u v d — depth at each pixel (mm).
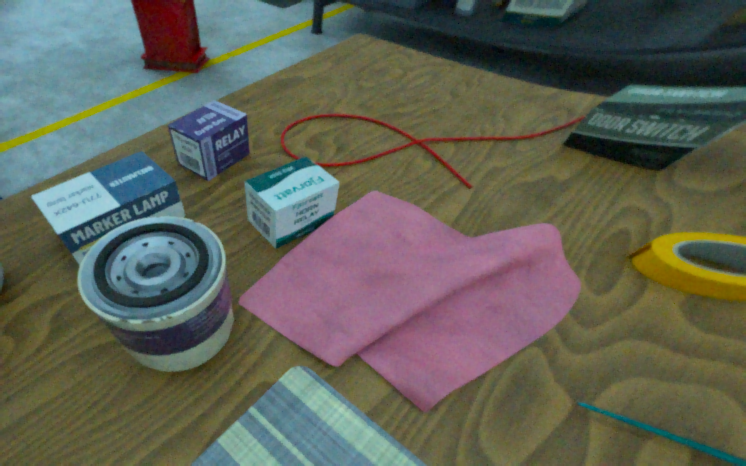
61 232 350
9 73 2405
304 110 580
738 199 437
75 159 1844
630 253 395
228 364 324
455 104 585
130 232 274
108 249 264
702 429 298
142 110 2121
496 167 487
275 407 299
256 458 277
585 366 320
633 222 422
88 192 385
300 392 307
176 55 2336
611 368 320
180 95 2221
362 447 281
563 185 463
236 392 309
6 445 287
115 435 289
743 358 332
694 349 334
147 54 2372
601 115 474
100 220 369
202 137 435
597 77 2225
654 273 373
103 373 320
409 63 674
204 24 2901
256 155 510
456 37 2673
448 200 449
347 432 287
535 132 534
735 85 2028
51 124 2044
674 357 328
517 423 292
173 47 2300
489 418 294
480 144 519
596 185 461
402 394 306
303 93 612
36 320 354
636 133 465
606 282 373
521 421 293
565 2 2079
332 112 575
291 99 601
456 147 515
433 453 279
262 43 2664
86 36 2775
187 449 283
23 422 297
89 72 2423
